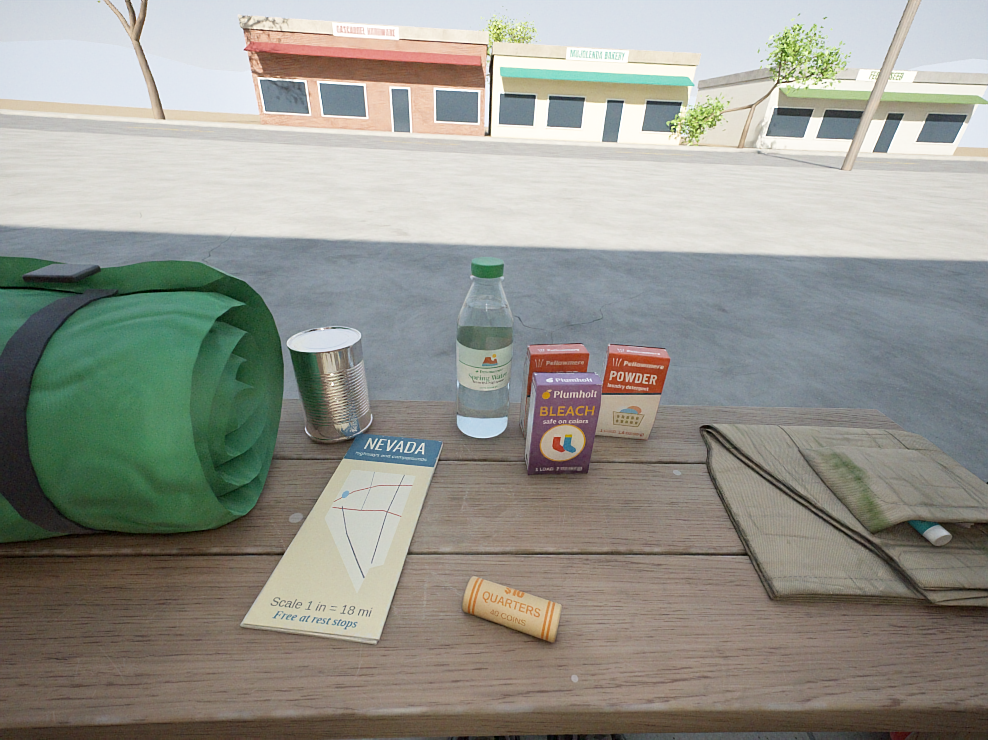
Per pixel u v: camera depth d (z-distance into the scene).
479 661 0.308
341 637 0.316
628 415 0.520
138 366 0.294
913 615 0.354
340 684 0.292
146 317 0.317
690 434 0.550
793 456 0.497
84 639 0.311
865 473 0.438
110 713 0.275
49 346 0.300
